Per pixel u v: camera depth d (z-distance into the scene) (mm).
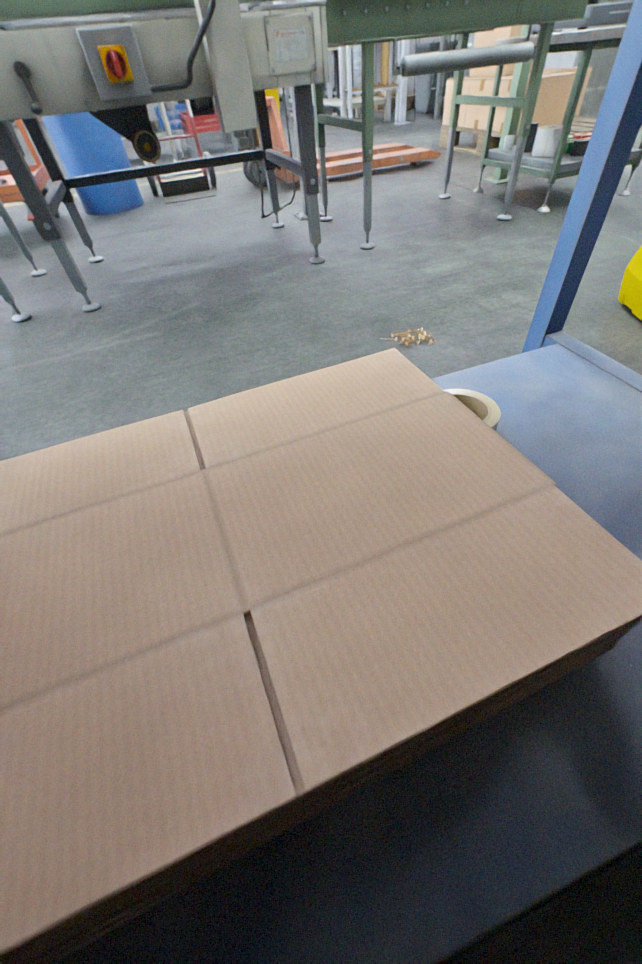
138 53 1054
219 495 372
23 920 192
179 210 2510
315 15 1164
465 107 2954
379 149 3034
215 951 271
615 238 1621
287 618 285
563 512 330
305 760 227
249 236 2016
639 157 1911
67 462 421
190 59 1077
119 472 404
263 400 473
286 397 473
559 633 264
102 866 203
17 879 202
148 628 288
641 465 539
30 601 310
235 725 242
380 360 514
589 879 405
